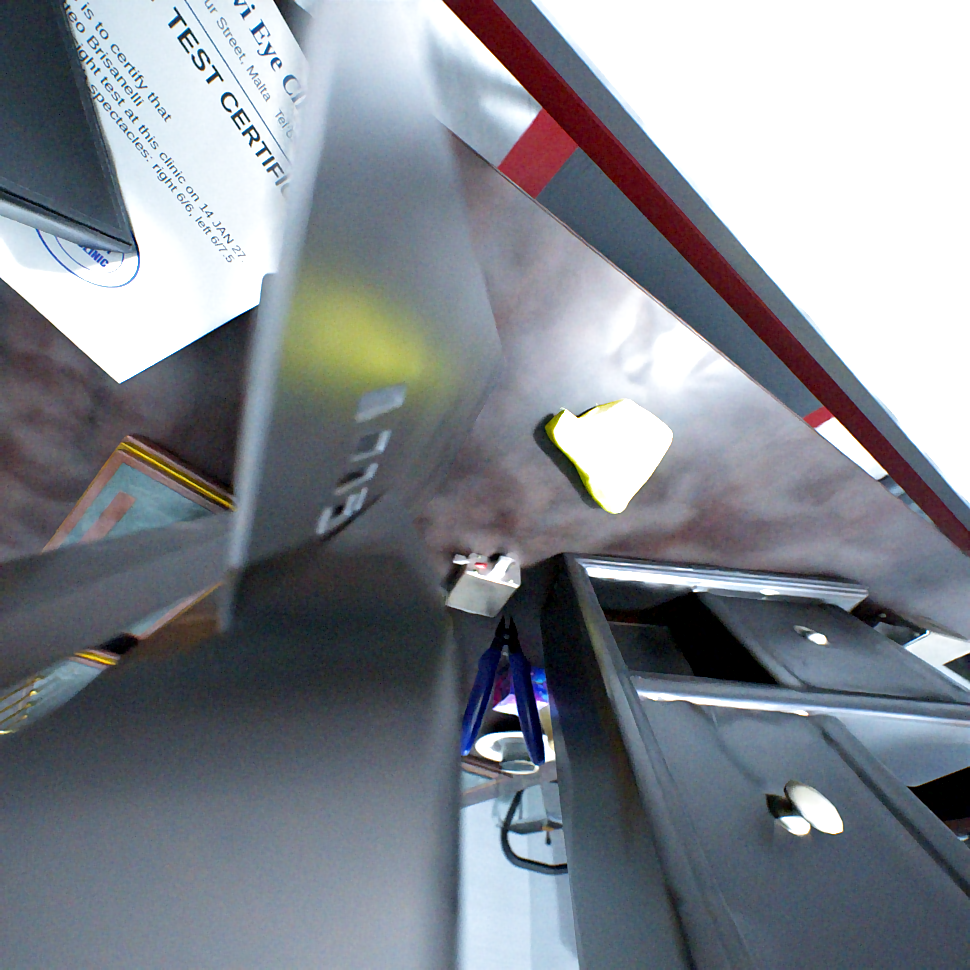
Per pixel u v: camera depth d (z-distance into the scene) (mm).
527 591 261
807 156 122
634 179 144
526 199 136
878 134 118
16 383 191
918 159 120
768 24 106
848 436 864
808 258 137
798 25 106
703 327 550
